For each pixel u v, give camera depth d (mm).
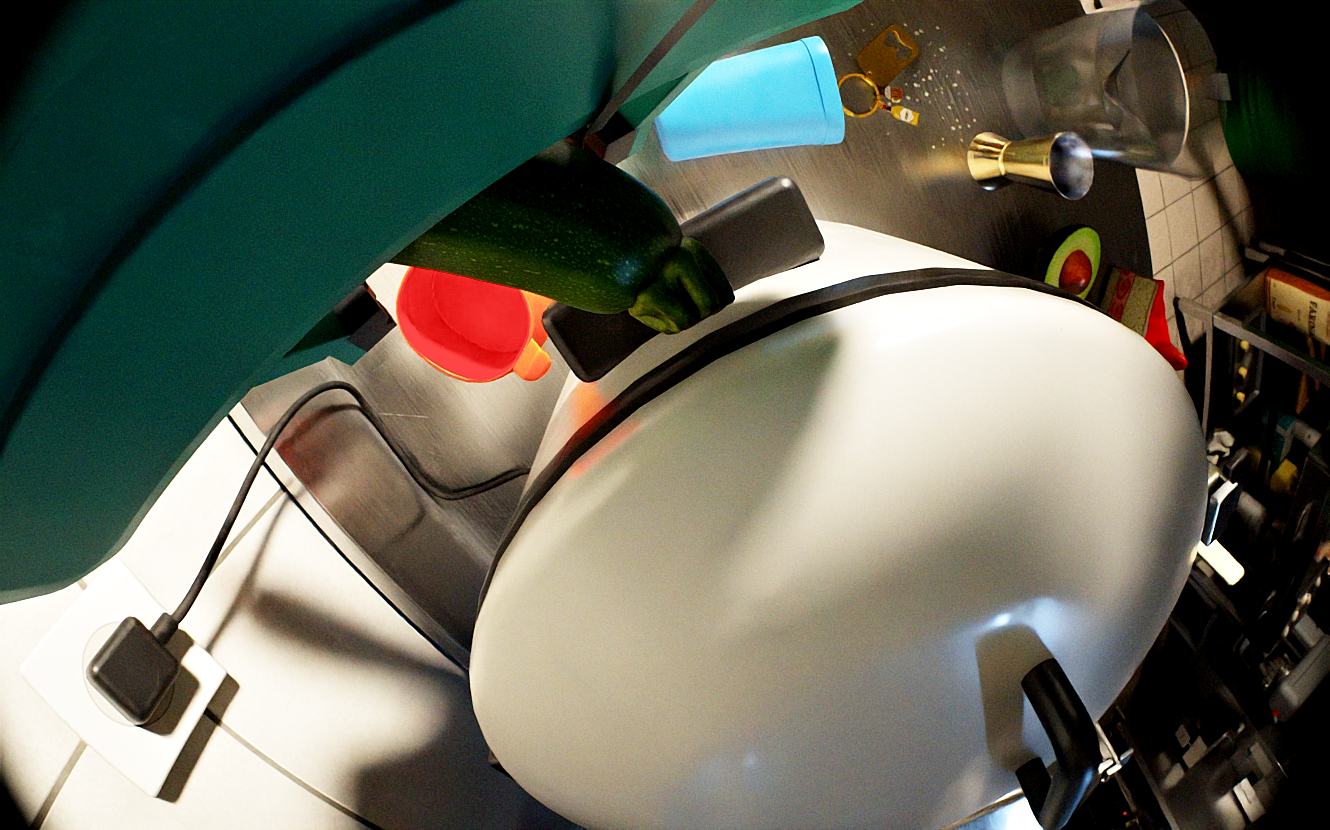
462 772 305
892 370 99
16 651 83
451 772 297
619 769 138
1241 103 646
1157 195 956
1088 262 261
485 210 90
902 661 106
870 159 286
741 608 111
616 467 115
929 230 305
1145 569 105
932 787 146
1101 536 99
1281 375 981
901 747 126
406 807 246
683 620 115
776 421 104
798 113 227
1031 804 136
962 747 131
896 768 133
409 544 351
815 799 141
